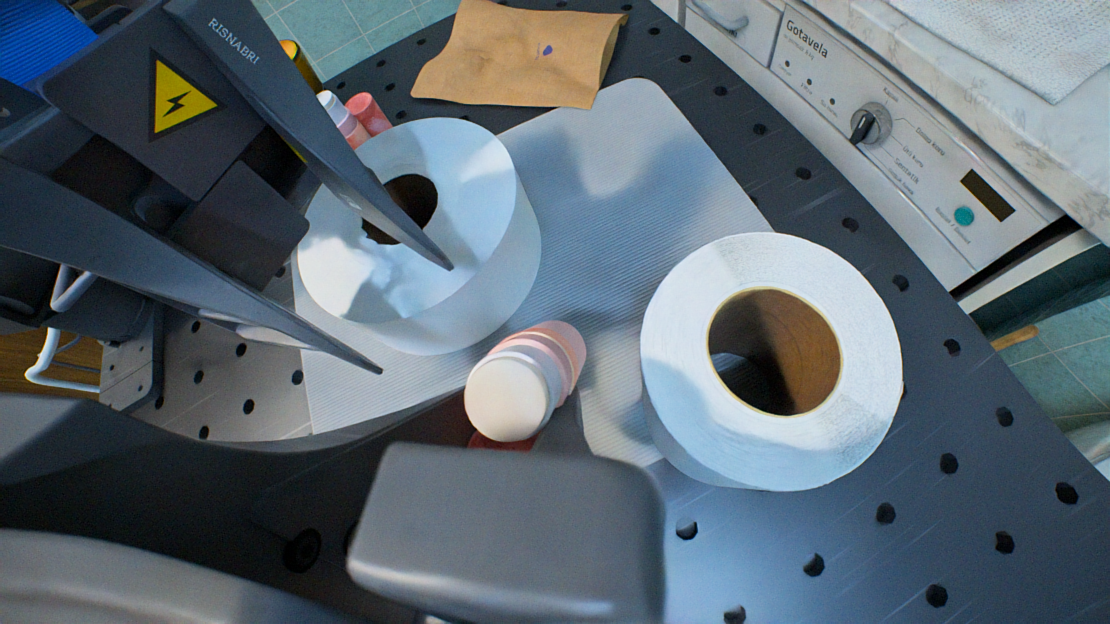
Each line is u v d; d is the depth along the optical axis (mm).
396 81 399
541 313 273
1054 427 199
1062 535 180
